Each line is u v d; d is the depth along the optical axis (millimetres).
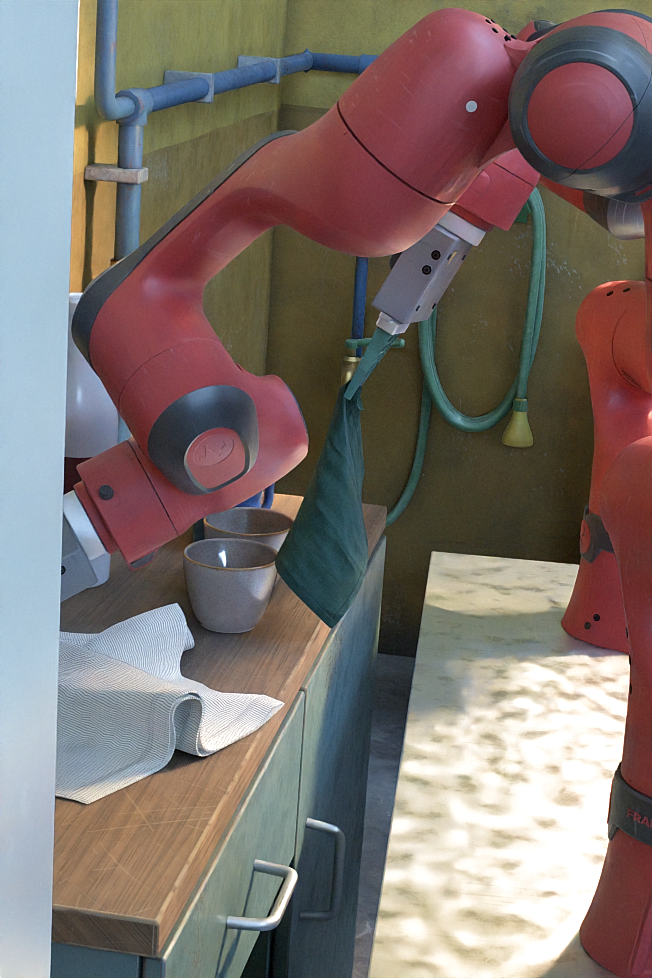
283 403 1508
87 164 2525
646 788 1404
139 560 1584
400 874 1563
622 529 1417
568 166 1229
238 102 3374
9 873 440
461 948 1453
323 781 1921
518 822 1671
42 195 410
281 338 3875
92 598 1844
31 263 407
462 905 1519
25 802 447
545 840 1640
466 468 3876
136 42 2690
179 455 1430
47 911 476
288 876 1548
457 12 1305
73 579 1477
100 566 1869
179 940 1305
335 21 3691
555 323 3767
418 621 3980
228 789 1452
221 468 1464
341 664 1956
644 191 1277
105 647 1607
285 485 3955
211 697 1579
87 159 2523
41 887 468
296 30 3708
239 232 1453
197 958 1375
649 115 1209
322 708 1857
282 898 1511
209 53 3122
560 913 1516
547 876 1576
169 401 1417
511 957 1445
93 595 1852
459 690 1961
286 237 3819
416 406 3861
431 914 1501
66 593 1480
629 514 1407
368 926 2890
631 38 1225
